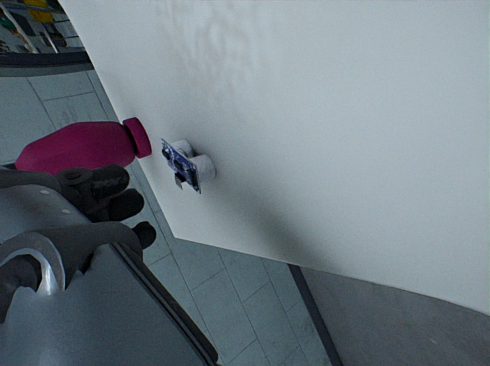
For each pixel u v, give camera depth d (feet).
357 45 0.196
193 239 0.842
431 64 0.165
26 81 3.775
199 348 0.177
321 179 0.279
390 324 4.019
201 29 0.349
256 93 0.310
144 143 0.790
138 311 0.172
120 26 0.603
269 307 5.029
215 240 0.661
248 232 0.481
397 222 0.227
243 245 0.525
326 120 0.244
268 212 0.395
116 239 0.222
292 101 0.269
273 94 0.287
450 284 0.212
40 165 0.651
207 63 0.370
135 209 0.462
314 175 0.285
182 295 4.311
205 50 0.361
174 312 0.189
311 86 0.243
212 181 0.526
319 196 0.292
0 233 0.204
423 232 0.211
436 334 3.470
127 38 0.597
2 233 0.203
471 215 0.181
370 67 0.194
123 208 0.449
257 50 0.281
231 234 0.555
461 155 0.171
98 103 4.155
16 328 0.168
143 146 0.792
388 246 0.244
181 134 0.561
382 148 0.212
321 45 0.219
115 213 0.442
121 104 0.909
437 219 0.199
